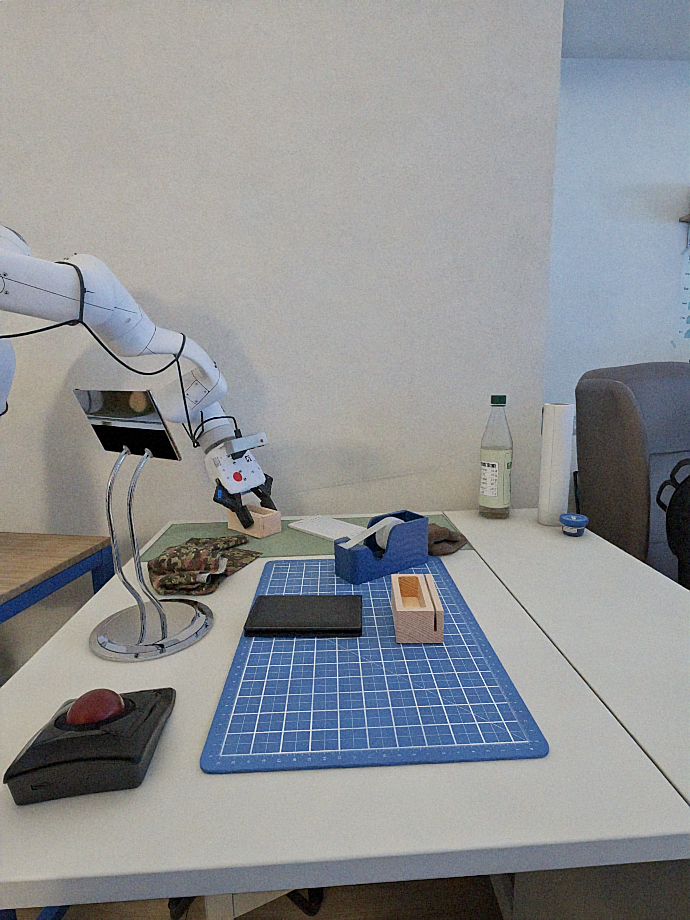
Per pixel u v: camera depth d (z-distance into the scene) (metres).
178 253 1.030
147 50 0.959
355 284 1.062
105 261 1.025
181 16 0.952
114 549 0.598
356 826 0.352
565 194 2.551
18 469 1.092
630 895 0.492
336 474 1.136
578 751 0.417
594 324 2.682
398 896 0.996
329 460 1.129
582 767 0.400
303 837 0.345
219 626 0.634
